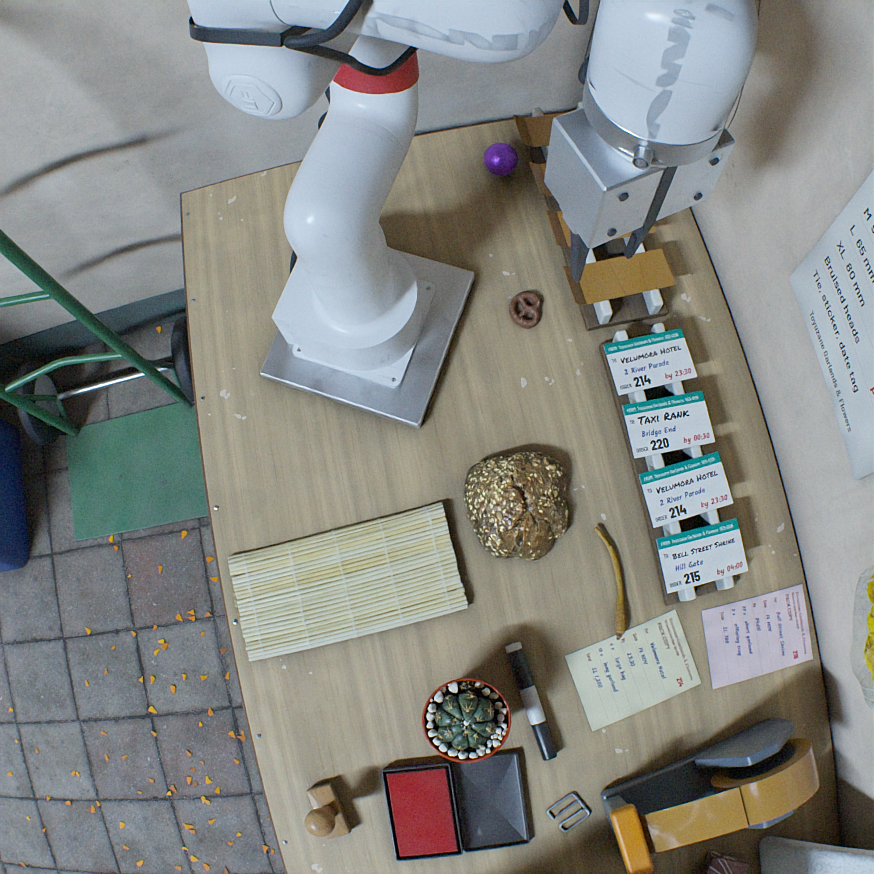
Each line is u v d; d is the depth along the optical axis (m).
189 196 0.922
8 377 1.692
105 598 1.533
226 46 0.367
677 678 0.733
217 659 1.489
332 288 0.667
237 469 0.821
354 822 0.712
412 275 0.770
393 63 0.491
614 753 0.718
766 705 0.719
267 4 0.315
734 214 0.765
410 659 0.758
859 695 0.637
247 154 1.181
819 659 0.727
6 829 1.378
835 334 0.601
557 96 1.192
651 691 0.732
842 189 0.532
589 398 0.822
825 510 0.690
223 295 0.879
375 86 0.560
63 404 1.661
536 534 0.758
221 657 1.490
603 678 0.739
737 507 0.780
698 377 0.822
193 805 1.402
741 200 0.737
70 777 1.420
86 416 1.649
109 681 1.482
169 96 0.987
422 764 0.721
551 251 0.871
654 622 0.751
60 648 1.505
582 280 0.814
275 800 0.721
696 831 0.598
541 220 0.883
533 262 0.869
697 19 0.255
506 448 0.812
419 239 0.884
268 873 1.354
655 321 0.842
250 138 1.142
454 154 0.915
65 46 0.812
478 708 0.651
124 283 1.477
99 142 1.035
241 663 0.764
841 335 0.590
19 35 0.755
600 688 0.737
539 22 0.293
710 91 0.285
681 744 0.715
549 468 0.776
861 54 0.432
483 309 0.856
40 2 0.716
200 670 1.484
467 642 0.760
